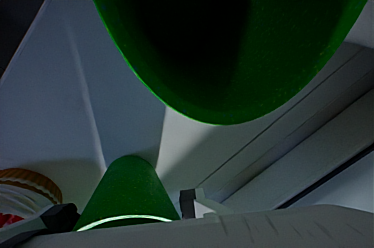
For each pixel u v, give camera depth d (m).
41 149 0.149
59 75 0.123
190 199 0.094
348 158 0.173
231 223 0.055
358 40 0.104
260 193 0.213
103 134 0.154
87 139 0.154
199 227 0.055
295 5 0.070
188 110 0.063
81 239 0.057
